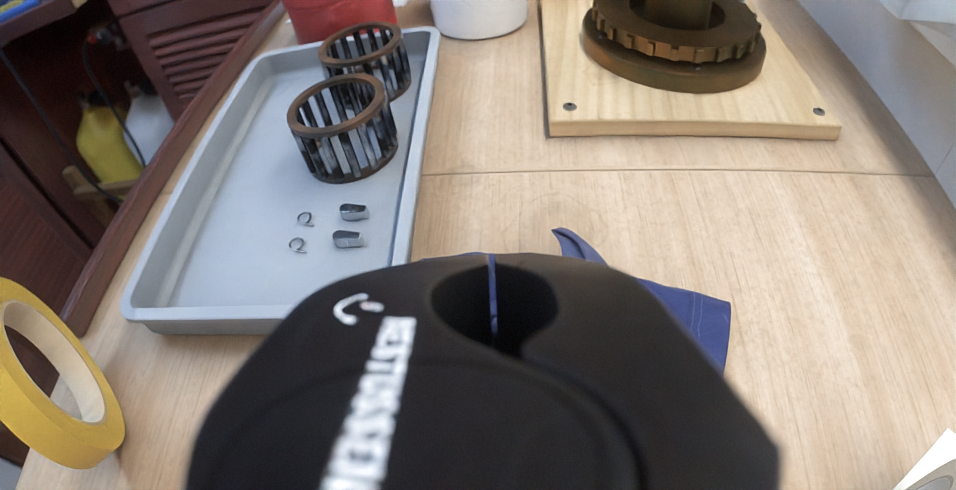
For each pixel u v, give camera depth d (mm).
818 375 215
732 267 260
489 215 304
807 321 234
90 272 287
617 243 280
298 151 361
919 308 226
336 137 366
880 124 323
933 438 182
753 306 244
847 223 269
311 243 301
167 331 266
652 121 324
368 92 343
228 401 54
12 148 975
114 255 310
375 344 67
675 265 266
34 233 1062
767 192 291
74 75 1158
